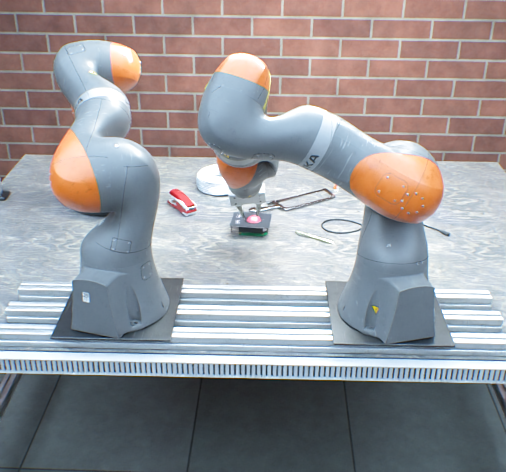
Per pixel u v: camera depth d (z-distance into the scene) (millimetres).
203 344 1697
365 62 2717
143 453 2600
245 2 2628
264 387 2937
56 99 2830
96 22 2682
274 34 2680
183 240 2205
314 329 1785
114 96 1713
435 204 1513
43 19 2684
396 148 1529
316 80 2757
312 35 2676
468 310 1795
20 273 2017
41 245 2168
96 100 1686
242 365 1668
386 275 1635
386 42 2679
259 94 1482
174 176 2661
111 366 1678
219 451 2612
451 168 2757
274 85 2772
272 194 2522
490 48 2676
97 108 1669
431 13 2623
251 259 2101
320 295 1856
